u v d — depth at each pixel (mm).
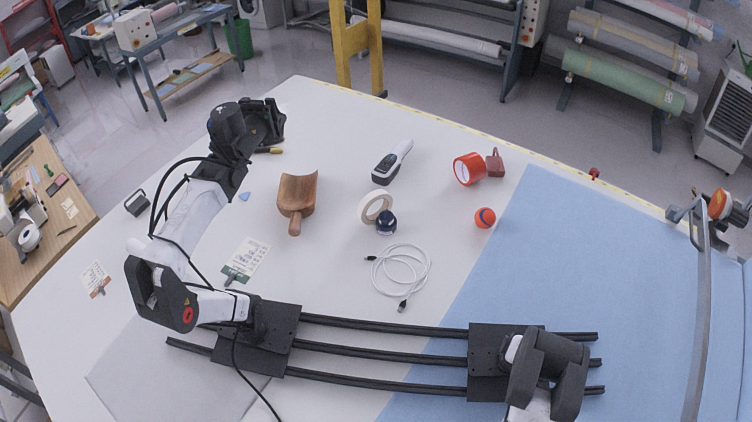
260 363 780
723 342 699
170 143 2918
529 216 1084
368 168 1262
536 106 3052
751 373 569
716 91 2217
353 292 938
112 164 2790
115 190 2540
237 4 4944
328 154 1324
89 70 4781
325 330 866
